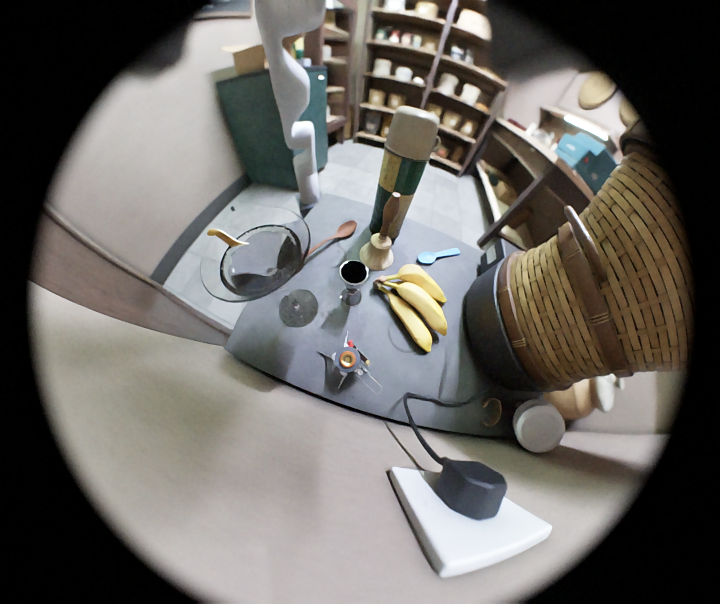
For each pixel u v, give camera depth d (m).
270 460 0.074
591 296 0.098
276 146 0.811
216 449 0.059
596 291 0.092
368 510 0.058
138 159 0.301
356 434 0.165
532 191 0.641
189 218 0.783
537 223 1.037
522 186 1.249
